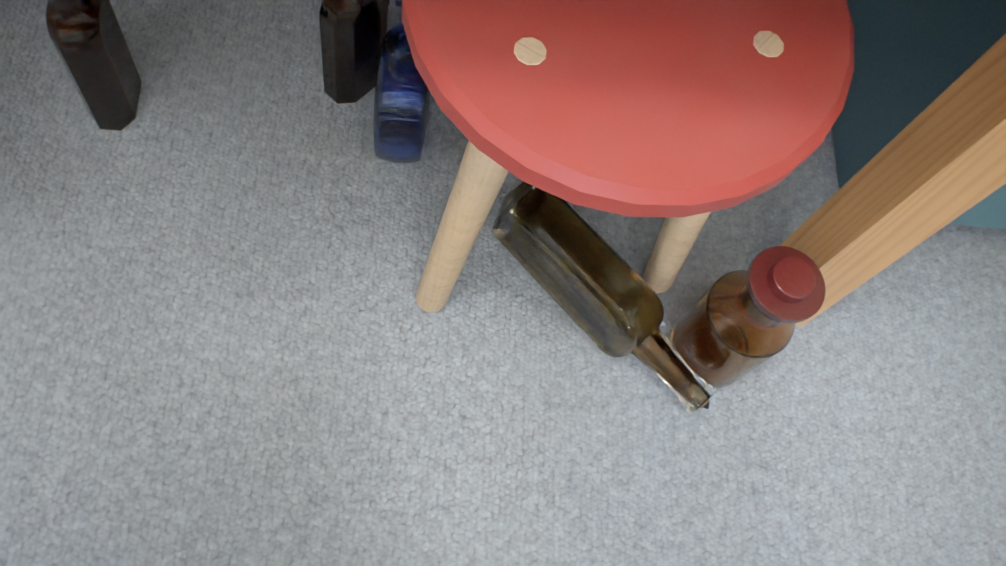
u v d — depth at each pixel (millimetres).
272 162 726
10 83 719
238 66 756
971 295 775
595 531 649
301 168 728
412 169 742
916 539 682
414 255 712
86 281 666
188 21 766
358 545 621
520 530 641
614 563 642
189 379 649
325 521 624
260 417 646
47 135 706
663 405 694
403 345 682
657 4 463
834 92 457
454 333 692
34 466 611
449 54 432
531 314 708
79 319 654
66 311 655
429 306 682
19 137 702
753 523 668
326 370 666
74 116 716
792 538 668
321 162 732
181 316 666
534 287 717
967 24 632
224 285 680
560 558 638
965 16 635
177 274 678
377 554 621
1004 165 487
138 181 702
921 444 713
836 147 808
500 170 512
